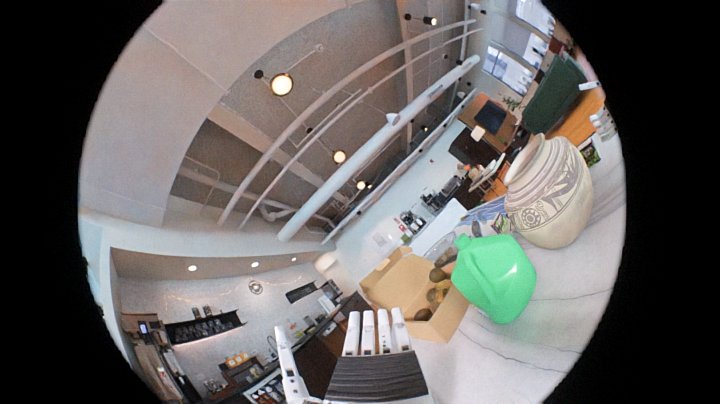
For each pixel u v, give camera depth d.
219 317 1.374
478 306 0.237
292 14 0.634
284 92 0.997
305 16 0.707
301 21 0.736
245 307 1.907
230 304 1.714
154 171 0.679
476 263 0.253
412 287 0.607
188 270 1.272
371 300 0.583
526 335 0.099
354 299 3.720
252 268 2.499
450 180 4.720
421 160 5.566
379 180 5.898
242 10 0.365
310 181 3.134
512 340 0.123
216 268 1.718
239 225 2.474
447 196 4.920
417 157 5.638
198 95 0.684
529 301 0.158
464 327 0.298
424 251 1.513
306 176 2.940
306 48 1.414
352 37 1.581
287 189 3.326
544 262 0.182
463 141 4.611
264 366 1.190
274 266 3.126
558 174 0.111
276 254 2.799
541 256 0.205
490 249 0.235
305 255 3.984
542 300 0.121
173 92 0.477
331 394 0.056
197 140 1.315
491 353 0.143
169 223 1.137
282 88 0.948
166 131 0.619
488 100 3.301
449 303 0.371
